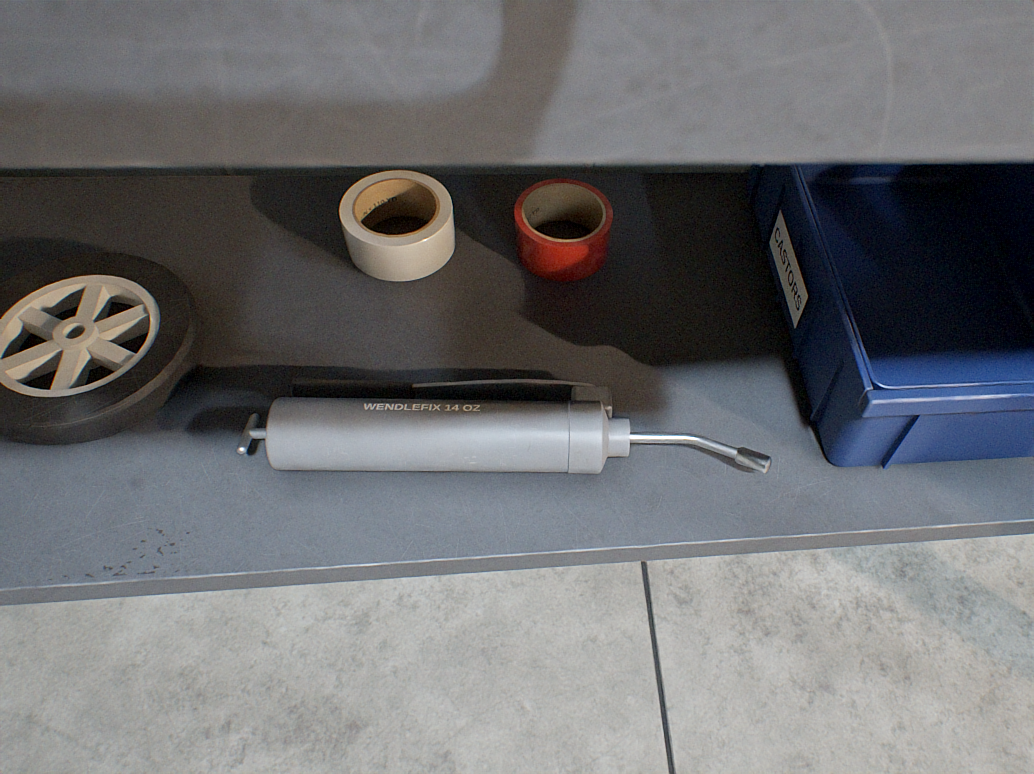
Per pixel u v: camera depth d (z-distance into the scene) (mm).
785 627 849
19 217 820
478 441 657
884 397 617
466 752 755
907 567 900
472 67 118
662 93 125
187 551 637
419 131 125
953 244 905
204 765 731
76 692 757
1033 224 845
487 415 663
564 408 675
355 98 120
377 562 645
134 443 687
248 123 121
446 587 843
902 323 831
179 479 671
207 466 680
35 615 793
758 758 773
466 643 812
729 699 802
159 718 750
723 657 826
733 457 688
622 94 124
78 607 801
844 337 656
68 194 844
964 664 842
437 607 831
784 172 778
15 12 105
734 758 771
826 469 729
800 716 799
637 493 699
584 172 1008
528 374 761
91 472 669
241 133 122
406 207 857
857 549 907
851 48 122
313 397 713
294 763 738
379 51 114
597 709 787
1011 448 730
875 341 814
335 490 677
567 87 122
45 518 643
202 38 110
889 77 127
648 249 868
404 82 119
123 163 125
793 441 743
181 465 679
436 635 814
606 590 856
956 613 874
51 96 114
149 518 650
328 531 656
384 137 126
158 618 801
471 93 121
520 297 815
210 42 111
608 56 119
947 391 625
